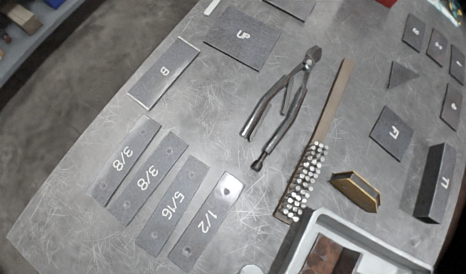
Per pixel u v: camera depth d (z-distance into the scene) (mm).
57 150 1185
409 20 480
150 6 1499
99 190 338
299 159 376
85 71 1333
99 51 1378
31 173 1138
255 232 339
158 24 1457
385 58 448
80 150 361
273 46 432
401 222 351
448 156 351
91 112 1260
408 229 347
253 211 348
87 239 322
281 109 401
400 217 353
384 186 369
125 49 1390
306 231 296
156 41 1418
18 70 1313
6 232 1034
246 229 339
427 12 504
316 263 319
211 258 325
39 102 1259
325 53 442
